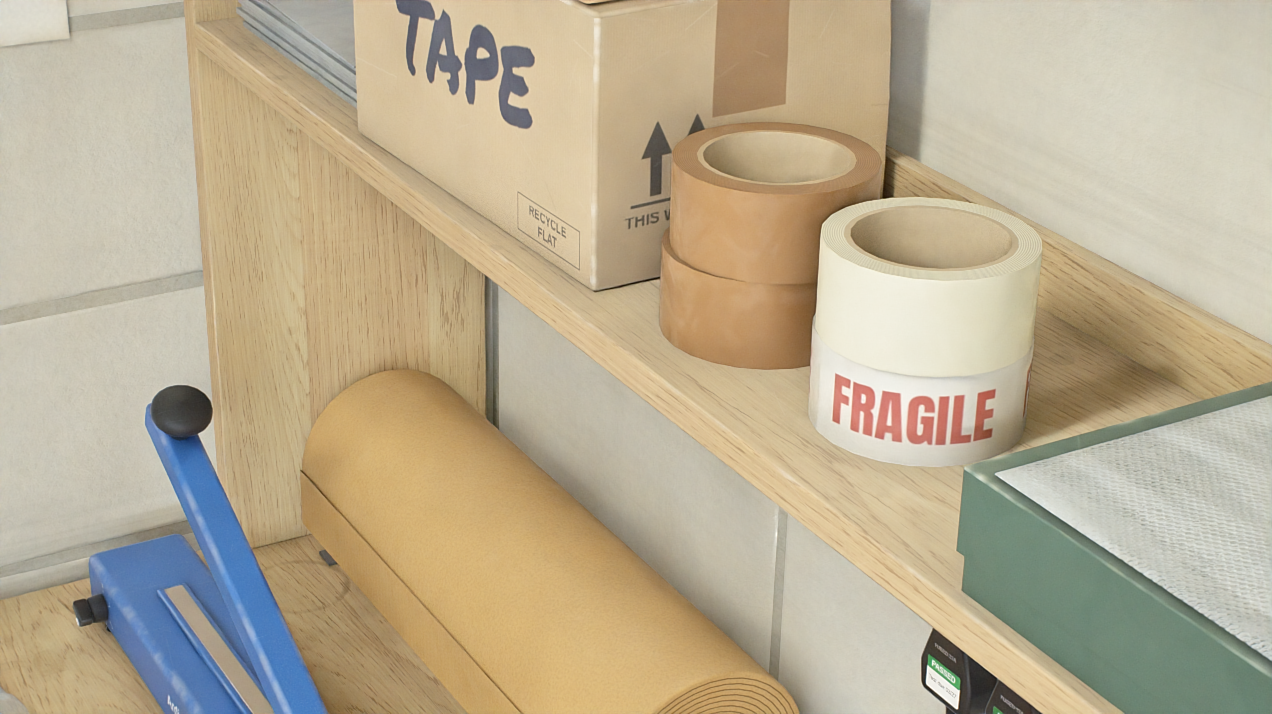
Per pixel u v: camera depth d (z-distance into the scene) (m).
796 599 1.551
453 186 1.332
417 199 1.347
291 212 1.757
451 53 1.298
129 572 1.716
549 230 1.238
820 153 1.165
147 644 1.631
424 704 1.660
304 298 1.793
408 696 1.669
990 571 0.909
